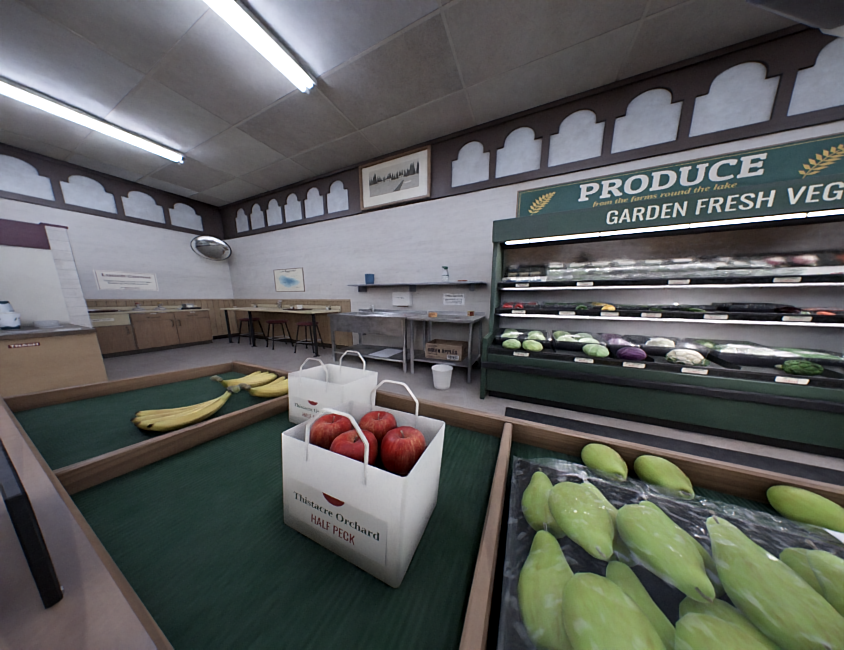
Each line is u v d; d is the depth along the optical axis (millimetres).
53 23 1518
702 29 1546
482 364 1871
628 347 1535
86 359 1630
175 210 4051
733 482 376
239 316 4954
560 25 1524
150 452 404
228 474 385
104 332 3167
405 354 2578
